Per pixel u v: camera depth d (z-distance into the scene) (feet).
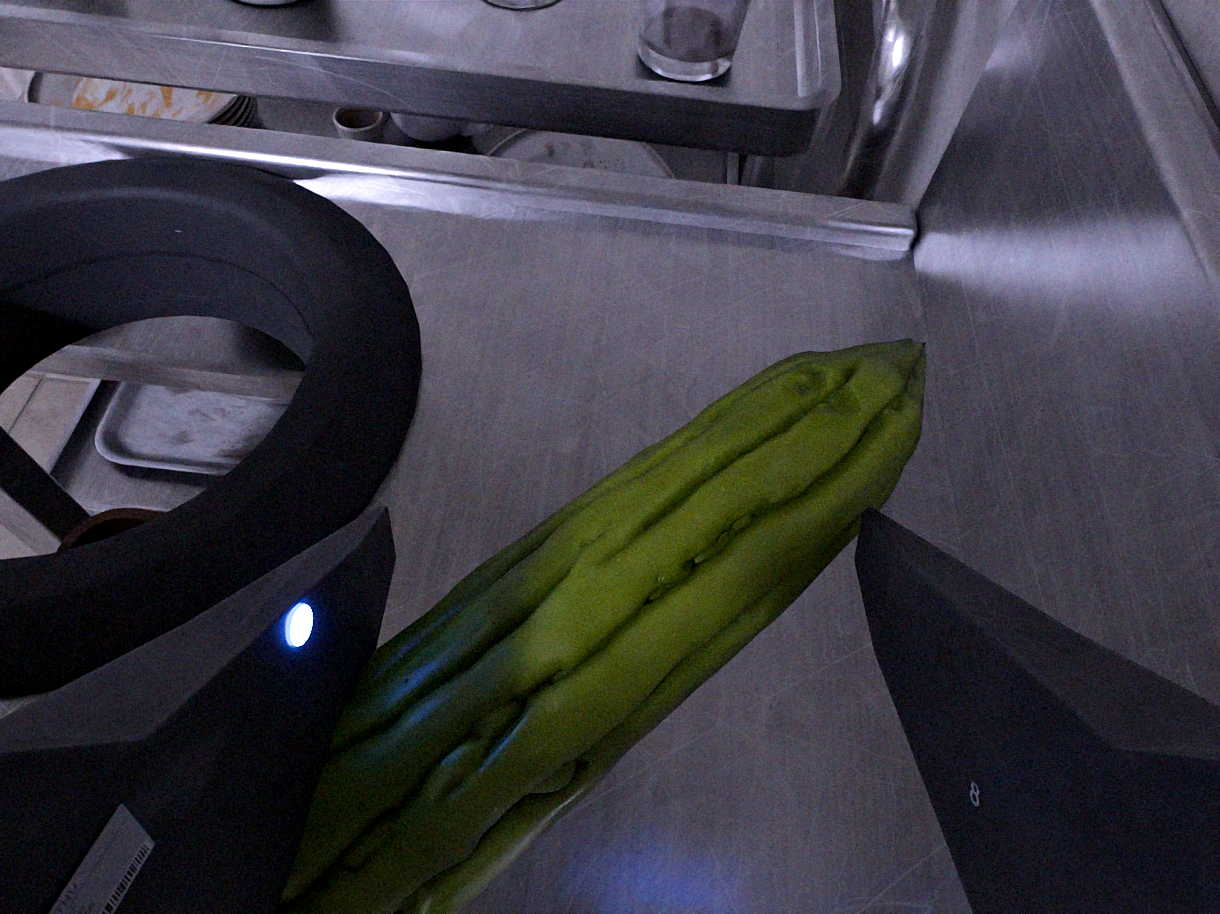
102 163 1.174
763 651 0.905
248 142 1.256
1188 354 0.631
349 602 0.360
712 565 0.370
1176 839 0.210
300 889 0.333
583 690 0.348
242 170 1.220
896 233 1.253
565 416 1.061
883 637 0.376
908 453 0.411
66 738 0.236
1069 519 0.766
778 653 0.905
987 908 0.303
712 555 0.378
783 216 1.250
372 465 0.972
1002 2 1.268
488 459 1.018
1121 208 0.740
